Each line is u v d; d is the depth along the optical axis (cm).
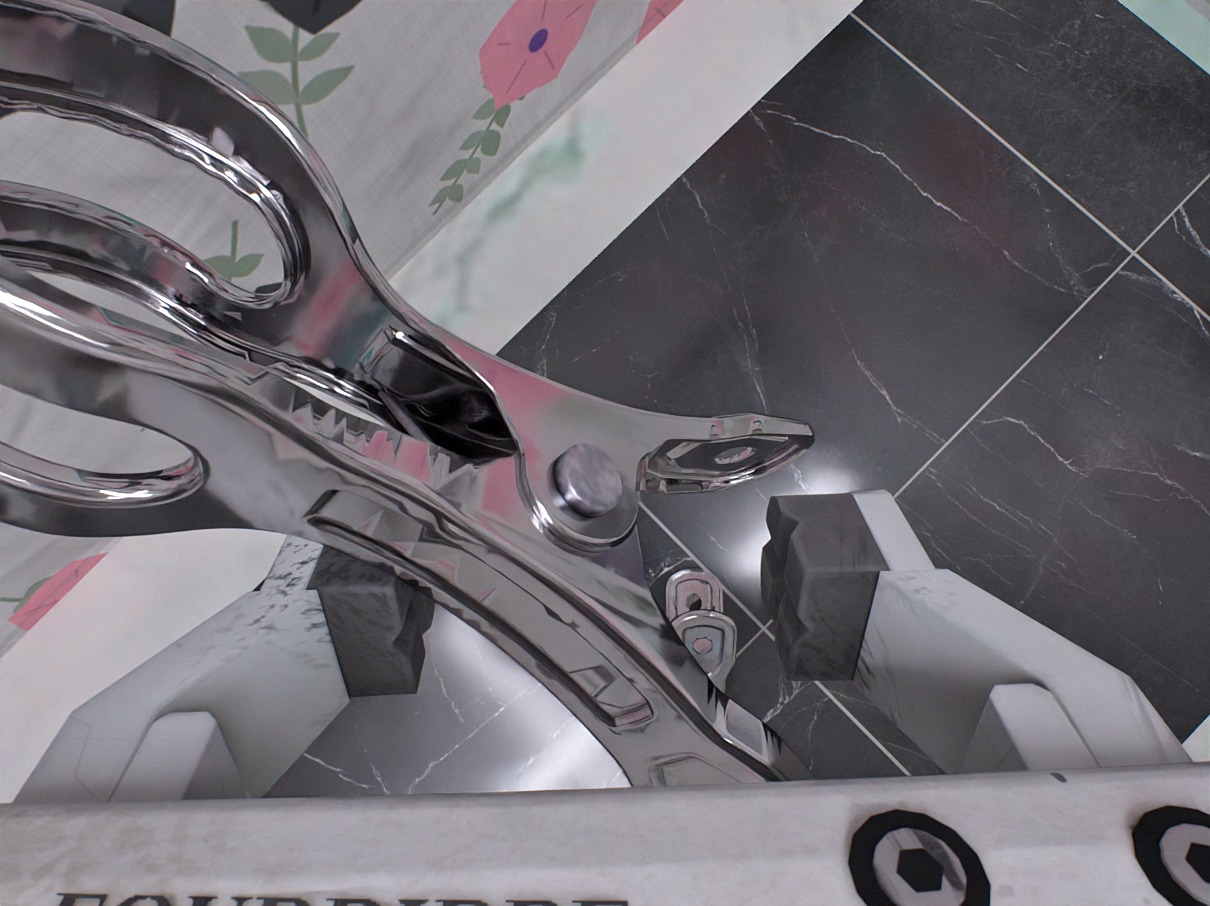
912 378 30.9
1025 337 30.8
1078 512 29.8
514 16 26.2
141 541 32.6
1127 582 29.3
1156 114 31.5
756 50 33.4
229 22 18.5
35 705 32.1
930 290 31.3
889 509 9.2
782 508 9.3
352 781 30.5
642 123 33.3
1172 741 6.3
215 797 6.6
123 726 6.6
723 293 31.9
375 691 9.2
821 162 32.3
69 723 6.7
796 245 31.9
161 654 7.4
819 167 32.3
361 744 30.7
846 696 29.6
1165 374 30.2
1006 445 30.3
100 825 5.1
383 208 29.0
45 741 31.9
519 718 30.4
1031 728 6.4
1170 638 29.0
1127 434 30.0
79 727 6.6
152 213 21.1
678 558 30.7
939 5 32.8
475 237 33.2
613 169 33.2
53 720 32.0
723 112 33.1
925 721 8.4
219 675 7.3
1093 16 32.2
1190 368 30.1
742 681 29.9
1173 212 30.9
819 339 31.4
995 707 6.6
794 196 32.2
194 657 7.3
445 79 26.1
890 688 8.7
